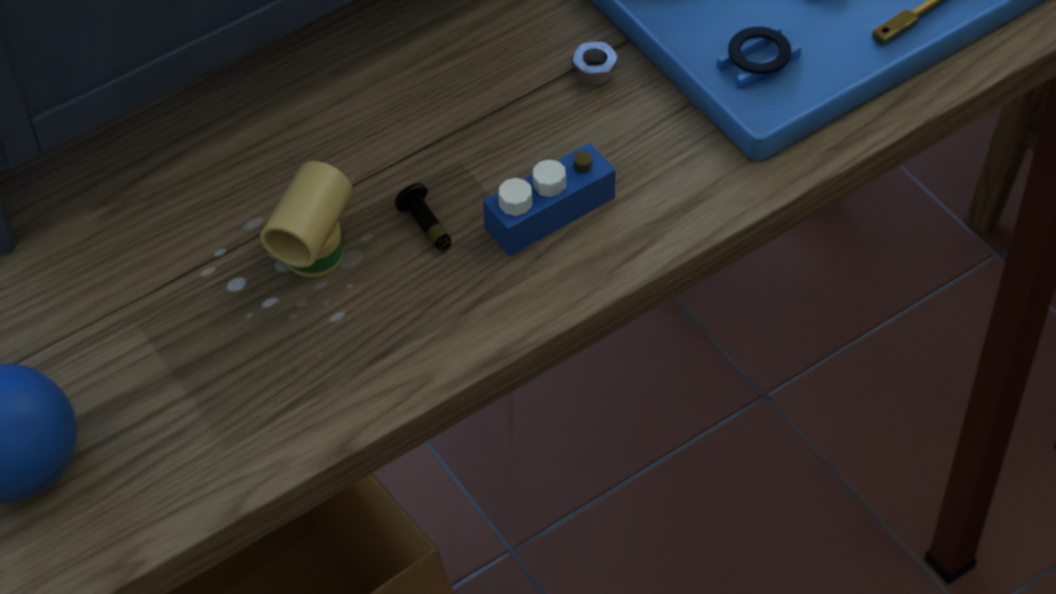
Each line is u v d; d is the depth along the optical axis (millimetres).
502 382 1062
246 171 1136
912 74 1160
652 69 1175
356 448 1023
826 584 1866
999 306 1557
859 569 1874
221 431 1032
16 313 1081
